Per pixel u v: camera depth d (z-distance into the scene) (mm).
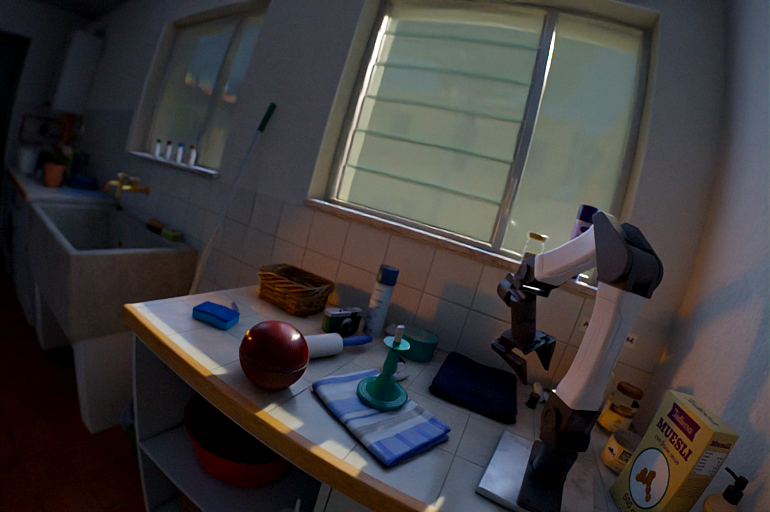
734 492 246
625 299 405
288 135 1195
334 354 763
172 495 895
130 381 1242
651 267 399
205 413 886
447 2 1029
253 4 1339
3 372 1062
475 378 814
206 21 1561
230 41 1468
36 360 1280
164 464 710
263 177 1252
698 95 641
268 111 1194
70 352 1487
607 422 670
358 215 1060
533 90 931
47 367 1285
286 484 802
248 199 1278
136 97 1713
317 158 1147
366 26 1104
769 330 343
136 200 1678
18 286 1493
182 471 714
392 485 420
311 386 620
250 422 491
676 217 704
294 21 1174
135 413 729
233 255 1326
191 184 1437
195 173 1435
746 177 494
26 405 994
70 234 1486
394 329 986
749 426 314
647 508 344
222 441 875
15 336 1336
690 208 684
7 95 1830
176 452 767
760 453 263
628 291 399
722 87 602
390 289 930
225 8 1403
